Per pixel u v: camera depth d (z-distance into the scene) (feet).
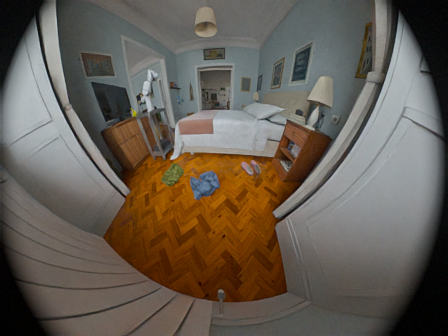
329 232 0.536
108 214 1.494
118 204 1.958
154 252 1.382
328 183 0.712
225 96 21.863
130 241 1.382
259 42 4.860
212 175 3.296
